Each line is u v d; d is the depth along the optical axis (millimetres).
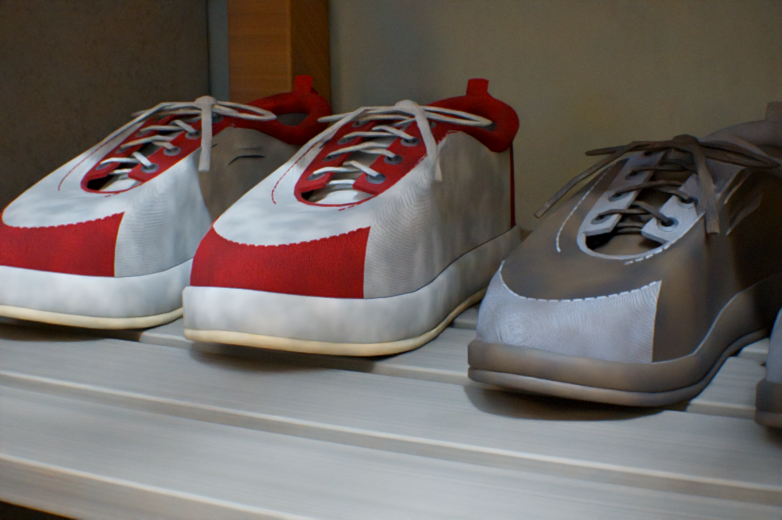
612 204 600
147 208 674
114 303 654
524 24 934
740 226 609
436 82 972
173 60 1019
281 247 594
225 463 486
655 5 889
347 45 1001
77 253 645
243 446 504
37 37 899
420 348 633
